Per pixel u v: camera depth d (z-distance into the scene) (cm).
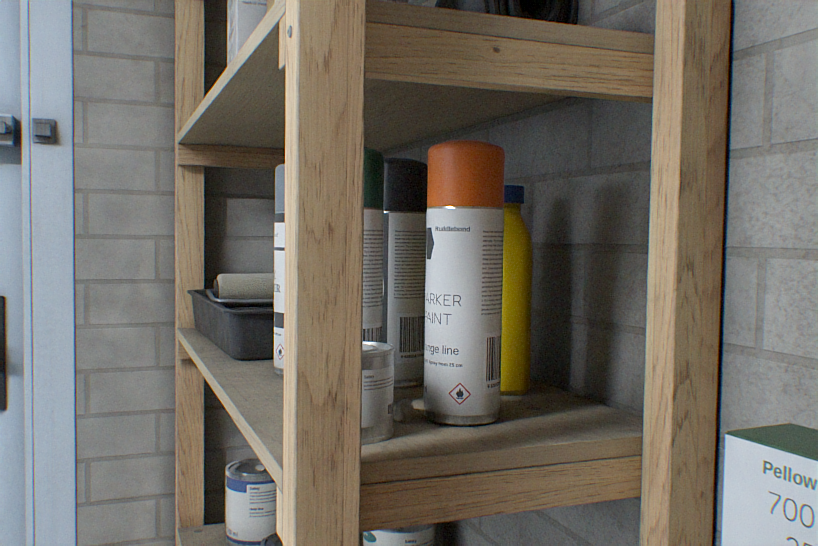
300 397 49.3
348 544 50.9
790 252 55.2
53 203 127.4
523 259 77.0
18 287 130.2
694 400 60.4
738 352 59.8
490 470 58.4
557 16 65.9
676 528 60.5
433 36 54.8
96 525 132.0
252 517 122.9
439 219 65.1
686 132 58.8
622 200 73.1
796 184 54.7
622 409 73.3
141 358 133.1
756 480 34.9
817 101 53.0
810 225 53.6
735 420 60.1
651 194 61.7
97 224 129.5
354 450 50.7
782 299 55.9
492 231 65.0
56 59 126.4
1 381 129.5
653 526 61.7
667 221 60.0
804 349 54.1
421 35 54.5
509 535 94.0
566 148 81.9
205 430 137.6
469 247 64.3
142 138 131.3
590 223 77.9
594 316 77.4
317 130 48.7
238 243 137.9
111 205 130.2
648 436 62.2
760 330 57.8
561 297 83.0
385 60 53.6
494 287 65.5
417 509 56.3
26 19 124.6
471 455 57.7
